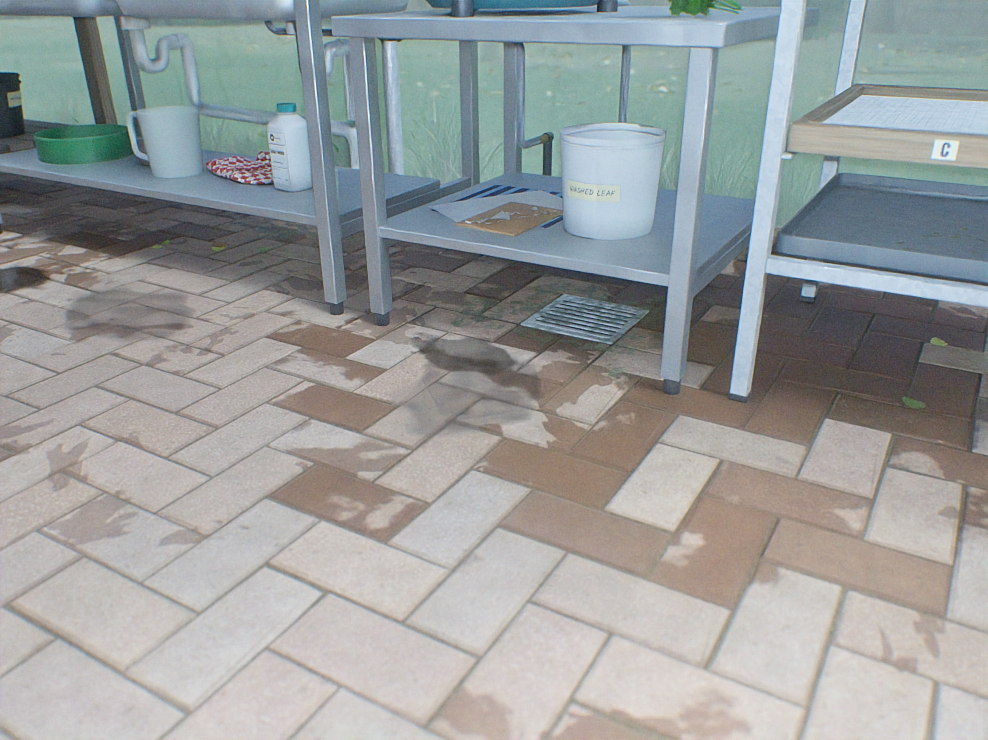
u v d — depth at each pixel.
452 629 0.955
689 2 1.356
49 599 1.011
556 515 1.157
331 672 0.899
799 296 1.930
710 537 1.108
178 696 0.871
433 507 1.178
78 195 2.930
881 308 1.858
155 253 2.293
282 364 1.621
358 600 1.005
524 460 1.289
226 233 2.465
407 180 2.078
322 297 1.962
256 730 0.830
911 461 1.275
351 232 1.828
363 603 1.001
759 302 1.369
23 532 1.135
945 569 1.044
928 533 1.111
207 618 0.979
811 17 1.636
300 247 2.330
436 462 1.288
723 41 1.188
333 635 0.949
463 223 1.691
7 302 1.954
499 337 1.739
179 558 1.083
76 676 0.897
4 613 0.989
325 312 1.870
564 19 1.315
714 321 1.804
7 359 1.657
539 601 1.000
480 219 1.710
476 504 1.183
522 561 1.065
